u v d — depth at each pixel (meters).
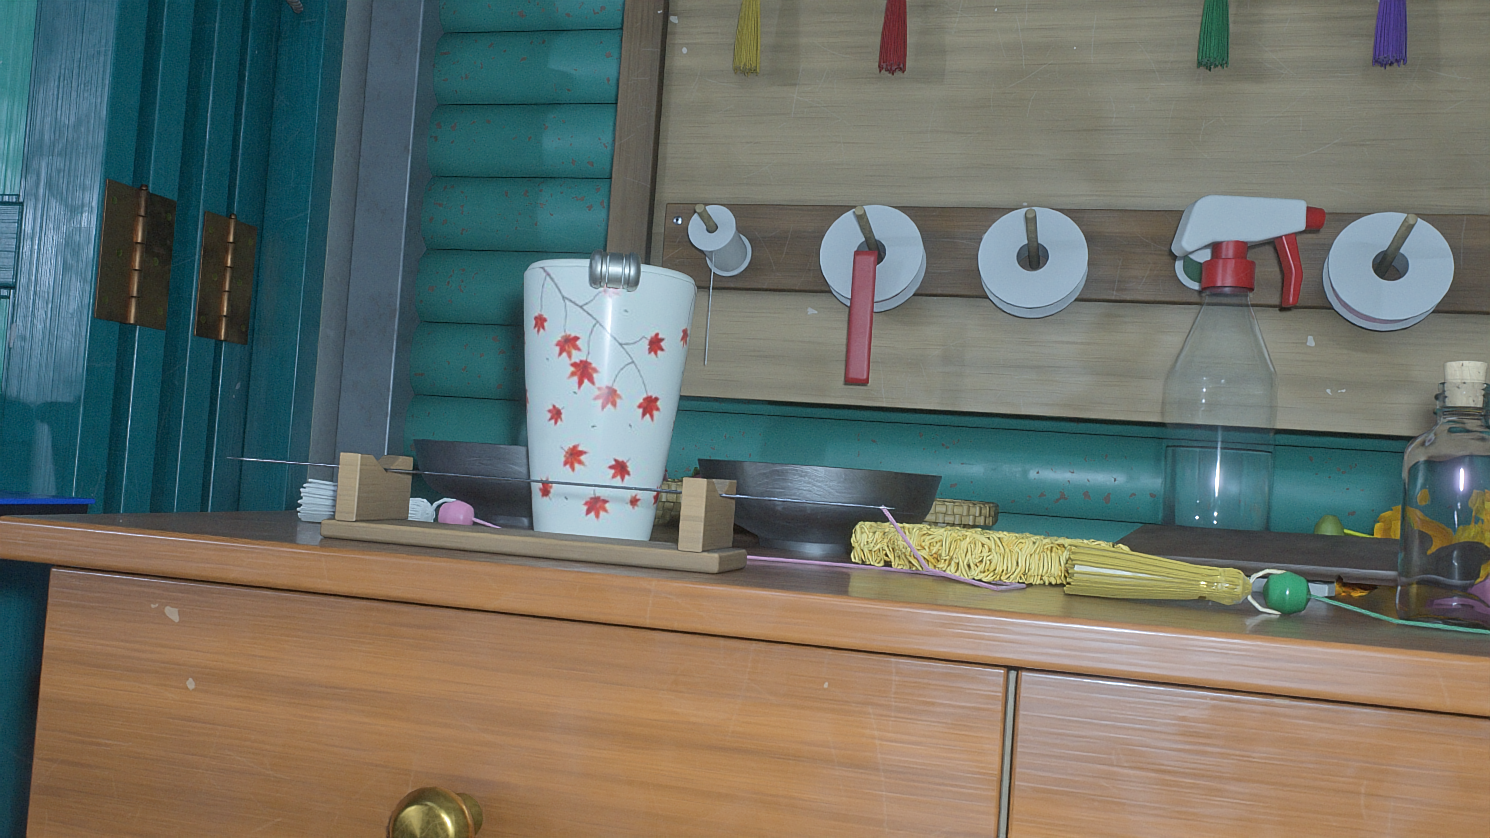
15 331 1.071
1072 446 1.156
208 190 1.184
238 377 1.241
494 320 1.319
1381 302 0.897
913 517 0.686
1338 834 0.411
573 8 1.306
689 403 1.257
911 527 0.585
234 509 1.247
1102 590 0.508
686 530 0.498
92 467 1.066
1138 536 0.655
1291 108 0.975
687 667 0.470
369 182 1.319
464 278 1.318
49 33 1.079
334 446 1.313
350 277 1.318
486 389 1.312
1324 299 0.947
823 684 0.456
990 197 1.030
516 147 1.312
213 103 1.184
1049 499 1.157
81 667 0.538
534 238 1.304
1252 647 0.407
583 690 0.480
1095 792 0.431
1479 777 0.401
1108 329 1.001
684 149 1.100
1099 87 1.013
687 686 0.469
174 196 1.141
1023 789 0.437
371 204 1.317
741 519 0.690
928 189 1.044
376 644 0.503
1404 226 0.854
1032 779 0.436
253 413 1.252
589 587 0.466
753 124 1.085
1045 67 1.025
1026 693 0.438
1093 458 1.149
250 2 1.232
